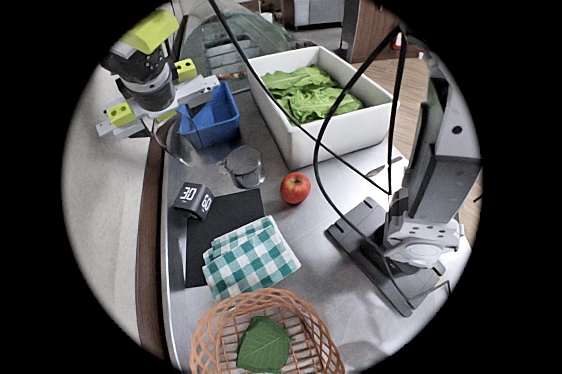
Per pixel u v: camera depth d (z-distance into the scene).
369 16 2.016
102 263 0.198
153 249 0.315
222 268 0.325
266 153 0.503
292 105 0.473
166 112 0.253
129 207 0.291
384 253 0.253
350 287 0.306
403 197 0.215
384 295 0.288
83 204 0.196
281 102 0.501
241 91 0.711
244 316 0.295
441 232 0.158
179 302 0.290
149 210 0.342
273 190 0.433
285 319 0.284
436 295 0.274
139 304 0.231
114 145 0.290
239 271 0.319
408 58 2.654
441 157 0.104
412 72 2.359
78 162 0.201
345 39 2.703
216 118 0.611
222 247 0.353
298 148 0.399
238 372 0.245
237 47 0.207
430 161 0.111
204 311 0.303
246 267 0.322
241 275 0.315
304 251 0.350
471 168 0.096
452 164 0.102
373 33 2.229
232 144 0.535
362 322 0.273
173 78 0.227
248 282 0.307
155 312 0.257
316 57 0.622
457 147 0.096
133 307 0.221
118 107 0.213
